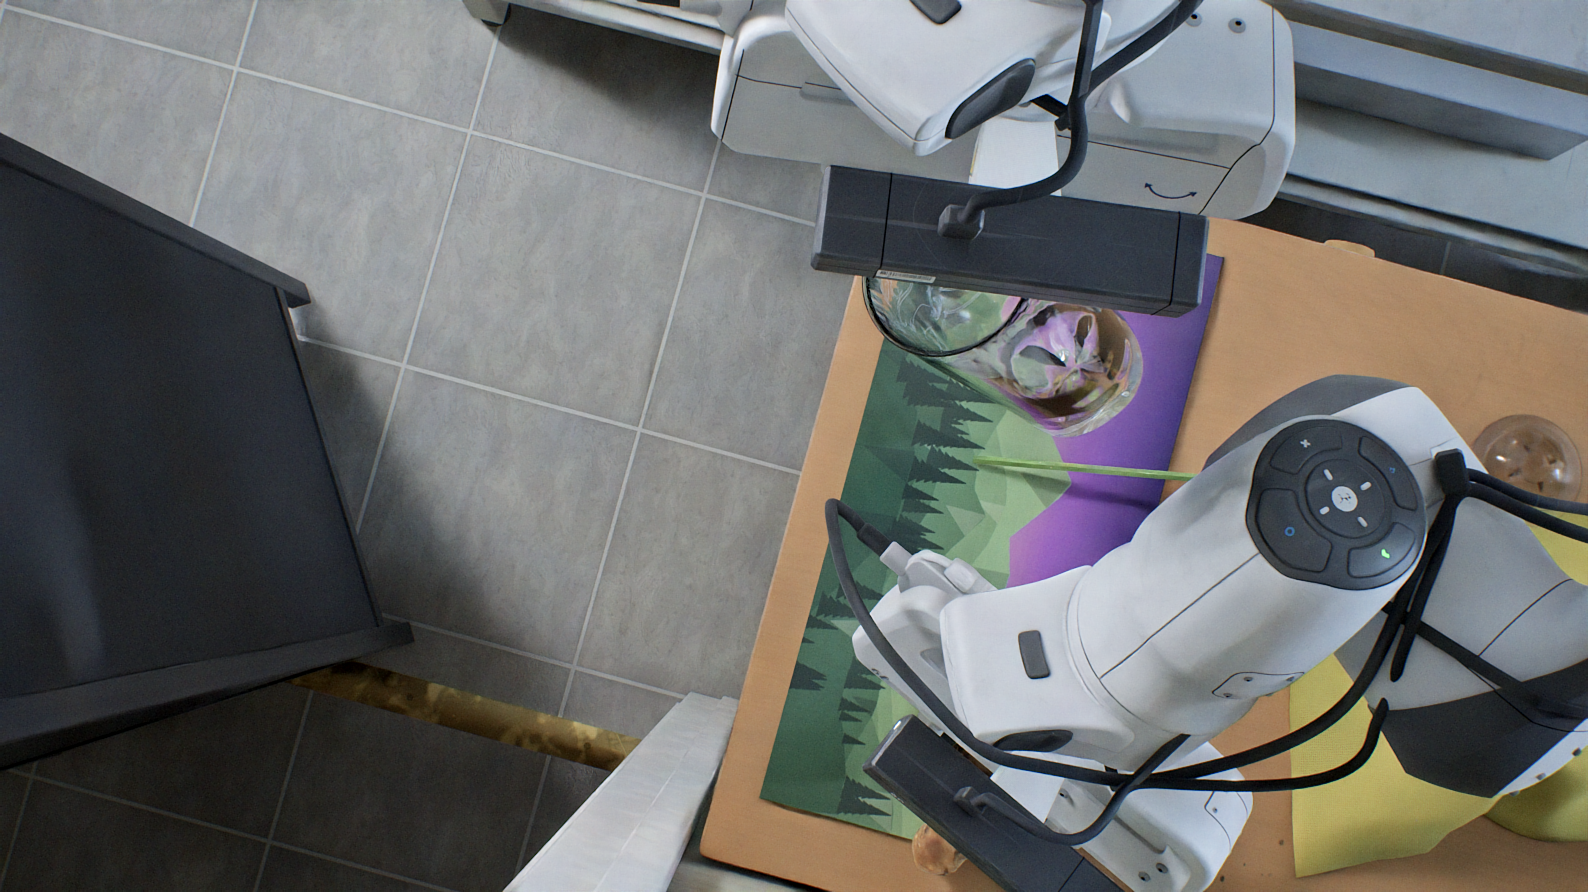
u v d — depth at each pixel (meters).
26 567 0.981
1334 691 1.001
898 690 0.920
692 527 1.786
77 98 1.805
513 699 1.779
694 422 1.791
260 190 1.801
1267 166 0.654
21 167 1.147
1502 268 1.796
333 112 1.804
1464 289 1.012
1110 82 0.628
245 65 1.807
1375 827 0.982
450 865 1.772
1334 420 0.729
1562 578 0.778
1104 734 0.797
